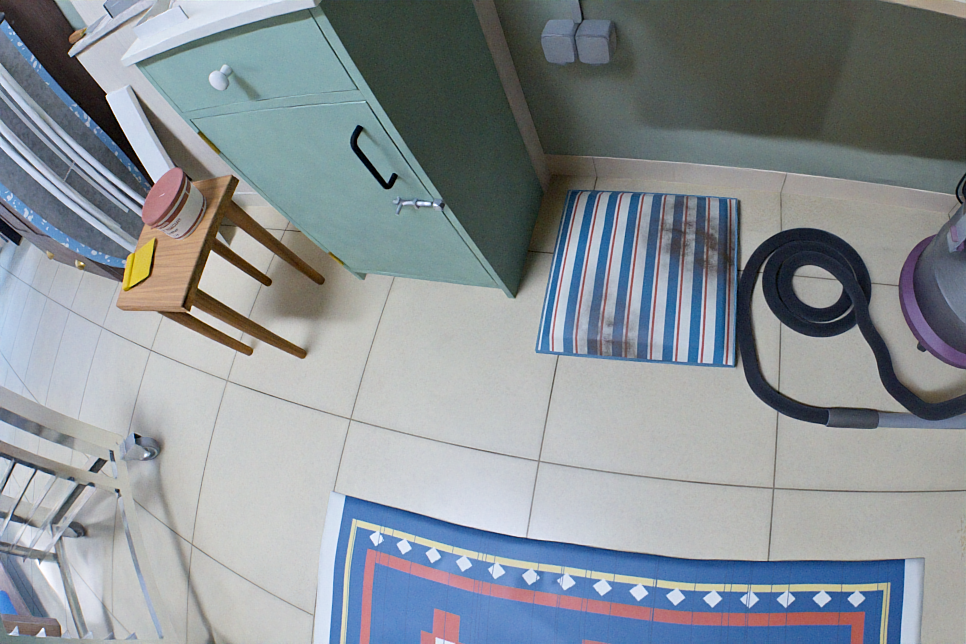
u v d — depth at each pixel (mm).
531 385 985
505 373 997
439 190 694
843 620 754
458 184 753
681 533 850
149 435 883
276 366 996
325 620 730
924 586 776
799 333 1028
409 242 866
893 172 1064
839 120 944
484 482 892
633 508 873
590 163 1176
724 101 944
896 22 707
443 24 622
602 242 1060
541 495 883
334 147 601
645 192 1162
